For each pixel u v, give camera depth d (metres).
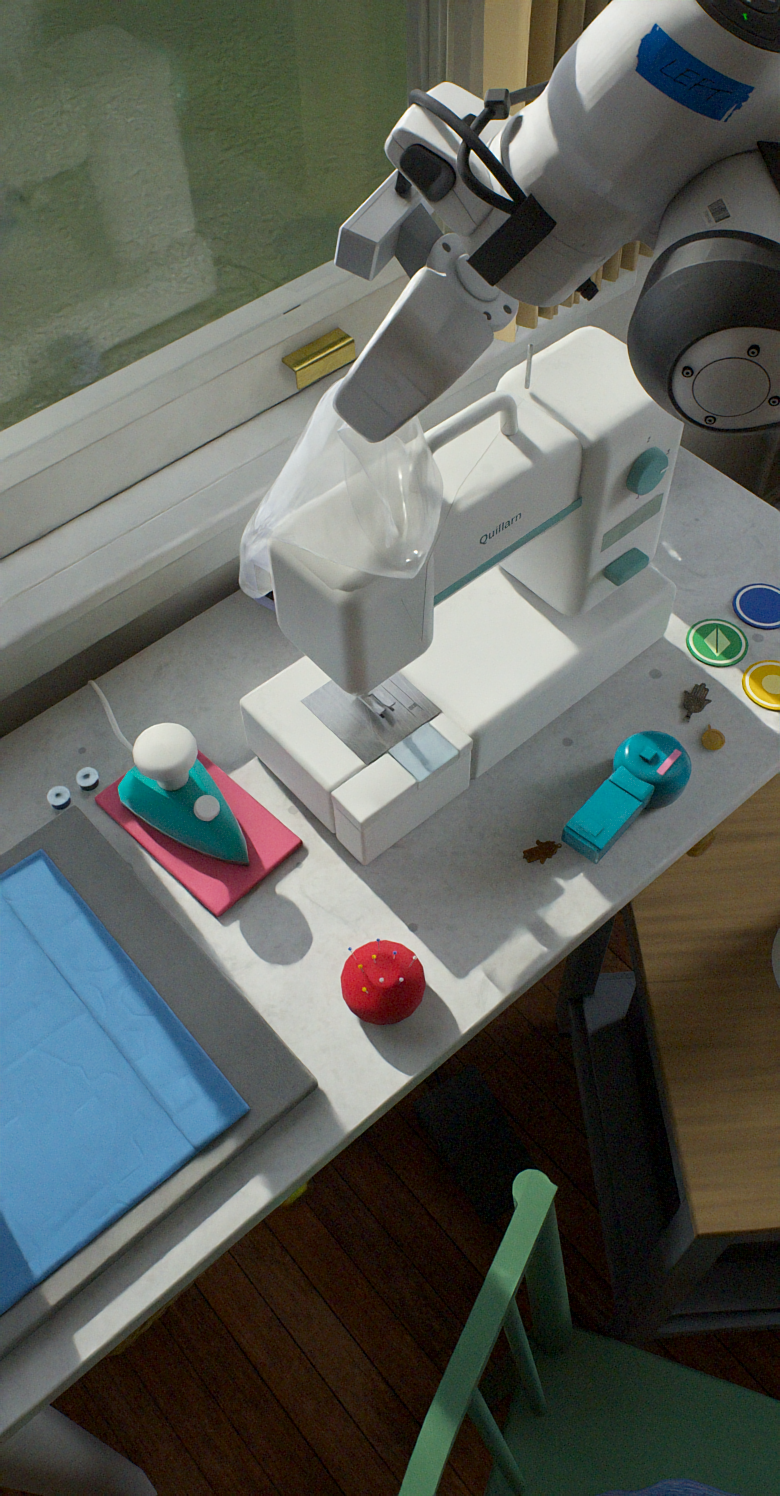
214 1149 0.901
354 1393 1.485
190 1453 1.452
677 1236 1.088
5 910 1.019
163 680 1.176
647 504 1.037
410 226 0.700
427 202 0.724
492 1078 1.709
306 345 1.235
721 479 1.318
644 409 0.954
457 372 0.668
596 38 0.572
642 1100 1.527
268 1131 0.921
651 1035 1.145
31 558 1.138
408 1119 1.678
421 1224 1.597
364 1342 1.518
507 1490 1.035
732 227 0.567
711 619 1.201
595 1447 1.051
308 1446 1.454
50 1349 0.837
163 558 1.147
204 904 1.029
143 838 1.064
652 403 0.958
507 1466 0.939
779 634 1.190
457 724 1.045
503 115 0.627
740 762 1.104
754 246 0.553
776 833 1.235
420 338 0.661
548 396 0.963
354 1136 0.929
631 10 0.555
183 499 1.182
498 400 0.898
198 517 1.164
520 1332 0.882
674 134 0.571
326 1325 1.530
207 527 1.162
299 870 1.051
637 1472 1.040
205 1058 0.939
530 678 1.067
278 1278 1.563
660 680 1.161
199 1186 0.890
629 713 1.139
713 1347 1.505
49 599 1.107
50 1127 0.912
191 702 1.160
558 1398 1.074
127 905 1.021
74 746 1.133
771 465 2.073
